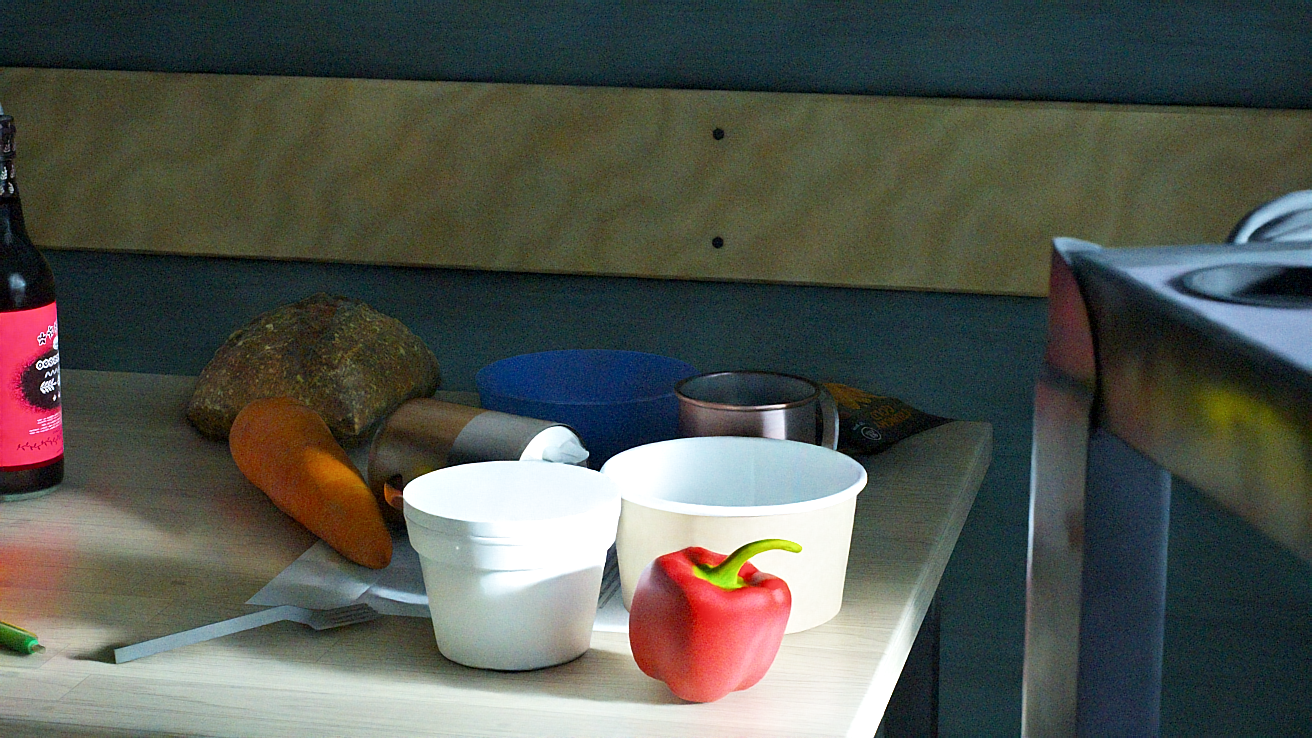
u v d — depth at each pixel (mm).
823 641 1528
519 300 2119
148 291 2186
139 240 2158
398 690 1452
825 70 2026
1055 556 957
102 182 2153
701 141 2040
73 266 2196
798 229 2039
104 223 2161
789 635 1537
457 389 2147
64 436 1944
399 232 2108
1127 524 992
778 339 2081
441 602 1481
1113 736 1010
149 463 1876
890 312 2057
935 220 2014
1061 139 1981
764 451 1639
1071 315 937
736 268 2056
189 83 2118
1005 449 2061
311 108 2101
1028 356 2041
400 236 2109
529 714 1418
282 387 1885
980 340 2047
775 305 2075
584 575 1477
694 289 2086
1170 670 2072
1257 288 950
